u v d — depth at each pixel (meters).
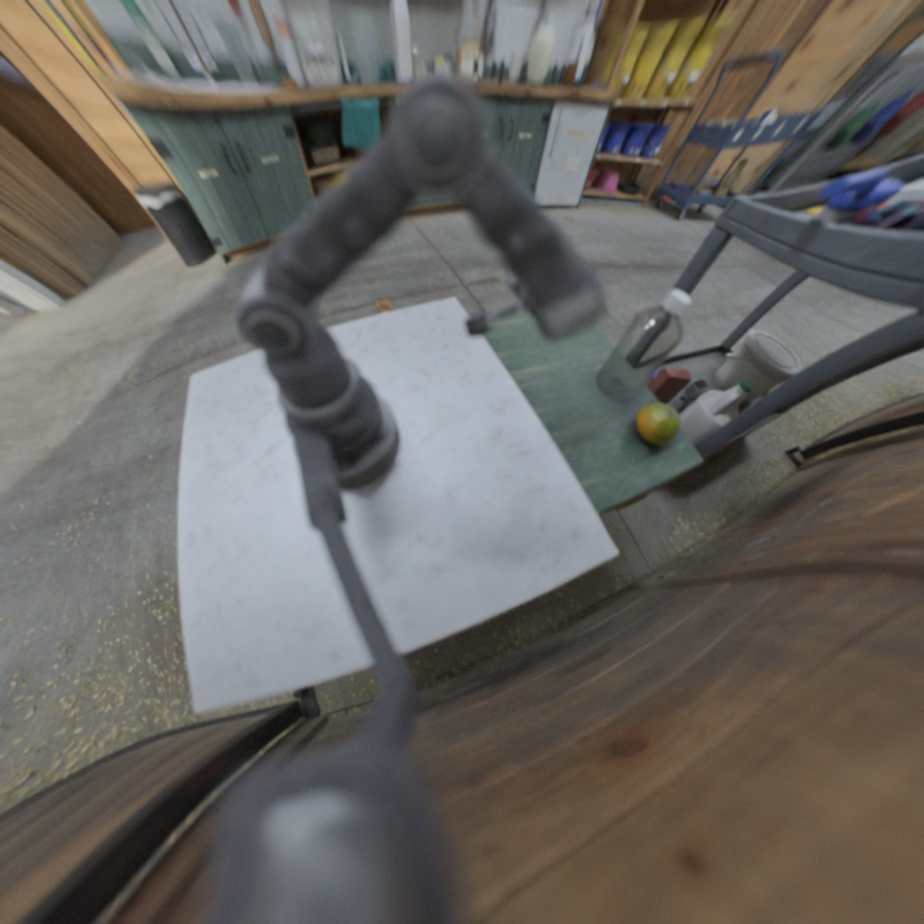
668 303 0.353
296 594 0.358
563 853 0.168
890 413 0.982
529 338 0.596
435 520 0.407
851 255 0.369
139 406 1.206
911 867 0.131
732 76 2.043
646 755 0.220
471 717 0.477
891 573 0.285
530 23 1.492
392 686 0.190
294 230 0.167
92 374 1.340
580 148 1.826
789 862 0.135
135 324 1.552
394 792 0.062
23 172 1.729
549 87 1.430
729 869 0.137
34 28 1.166
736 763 0.175
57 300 1.716
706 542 0.932
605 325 1.468
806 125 2.069
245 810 0.058
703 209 2.917
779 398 0.515
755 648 0.278
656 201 2.840
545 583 0.369
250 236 1.729
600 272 1.748
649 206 2.686
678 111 1.974
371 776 0.064
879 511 0.429
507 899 0.154
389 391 0.511
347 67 1.319
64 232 1.798
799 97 2.622
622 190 2.506
